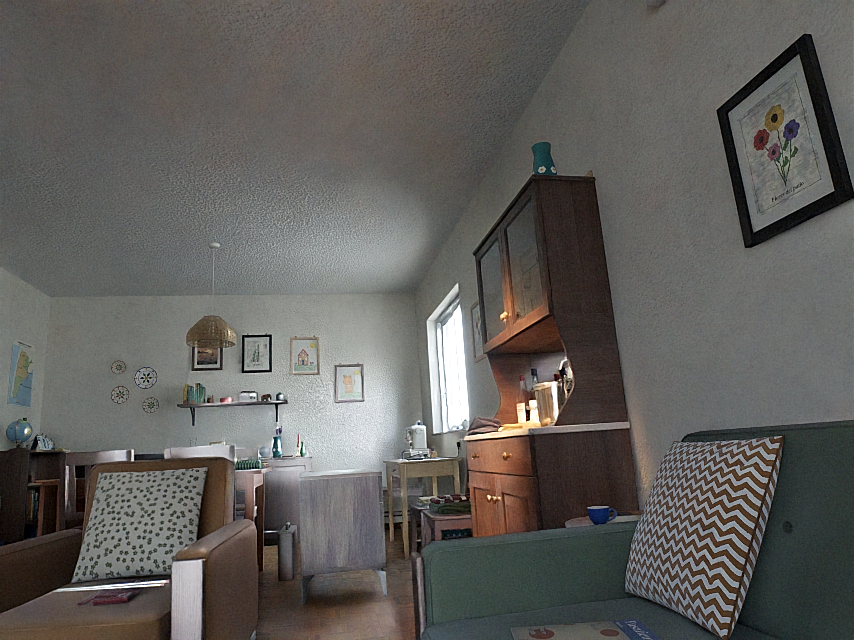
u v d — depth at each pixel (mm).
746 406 1525
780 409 1409
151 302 6069
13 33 2278
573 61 2505
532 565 1427
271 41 2456
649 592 1278
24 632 1441
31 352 5451
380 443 6170
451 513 3189
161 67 2565
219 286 5904
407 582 3547
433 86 2846
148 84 2675
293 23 2360
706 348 1684
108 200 3826
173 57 2507
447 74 2759
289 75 2690
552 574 1432
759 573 1197
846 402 1224
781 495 1169
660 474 1420
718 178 1616
